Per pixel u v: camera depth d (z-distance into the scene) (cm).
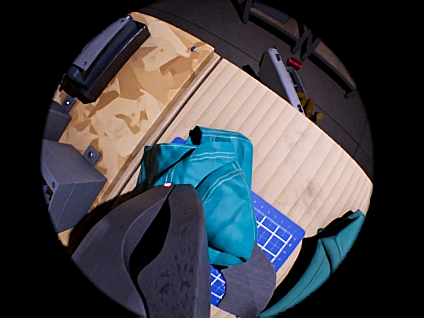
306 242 20.1
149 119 19.5
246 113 21.2
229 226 14.7
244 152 19.0
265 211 20.2
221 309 19.8
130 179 21.0
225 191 14.9
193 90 21.9
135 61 20.0
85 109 19.8
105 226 7.2
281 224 20.0
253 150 20.9
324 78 108.9
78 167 16.2
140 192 19.8
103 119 19.7
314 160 20.7
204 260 6.8
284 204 20.5
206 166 15.9
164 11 114.7
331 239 17.6
